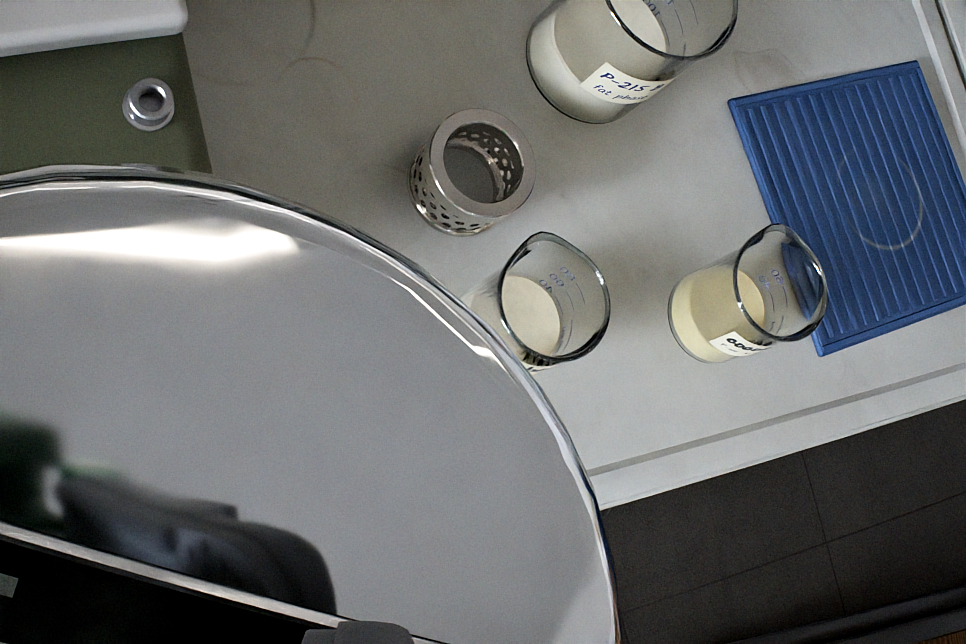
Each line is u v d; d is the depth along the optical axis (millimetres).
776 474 1742
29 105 499
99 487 135
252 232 137
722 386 680
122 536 137
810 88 741
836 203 729
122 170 134
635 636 1612
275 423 141
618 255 674
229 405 139
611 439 649
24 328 130
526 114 672
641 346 667
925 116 772
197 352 136
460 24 670
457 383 148
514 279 618
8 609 132
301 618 144
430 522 149
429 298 145
